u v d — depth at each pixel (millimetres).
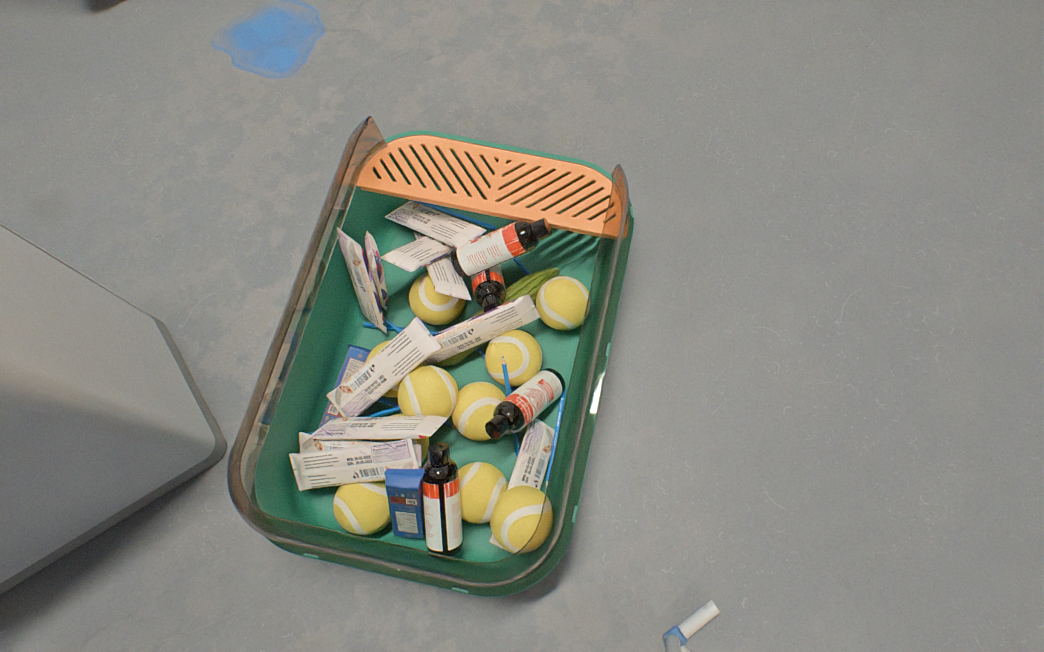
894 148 971
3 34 1016
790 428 835
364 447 733
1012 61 1024
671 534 792
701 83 1003
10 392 492
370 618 759
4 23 1023
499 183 821
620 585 773
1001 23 1048
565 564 780
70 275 681
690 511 801
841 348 870
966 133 980
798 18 1046
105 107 976
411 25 1031
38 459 581
